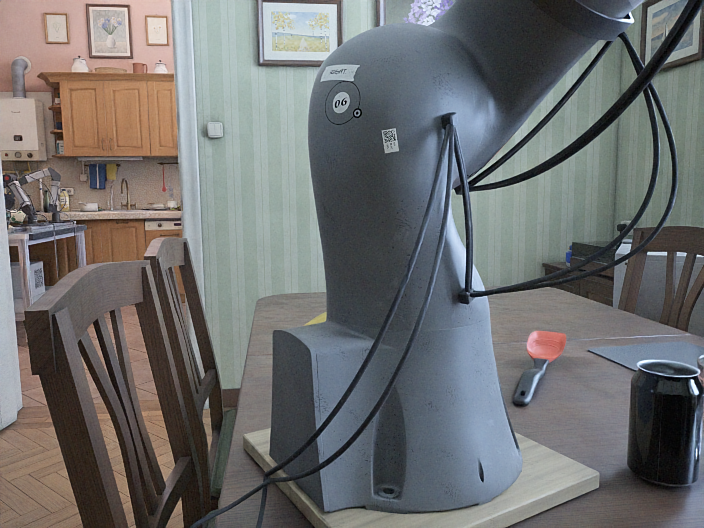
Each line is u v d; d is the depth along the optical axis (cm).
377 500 50.0
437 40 49.3
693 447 55.4
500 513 49.6
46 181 567.9
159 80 537.6
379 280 50.7
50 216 513.2
